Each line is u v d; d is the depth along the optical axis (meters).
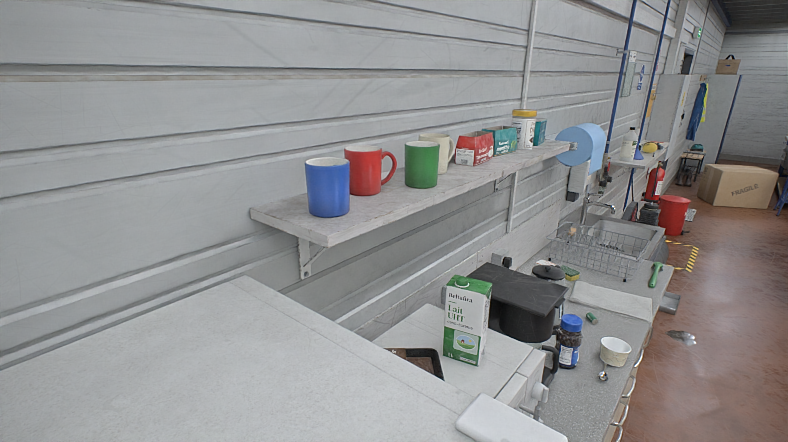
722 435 2.215
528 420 0.443
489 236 1.710
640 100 3.487
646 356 2.824
